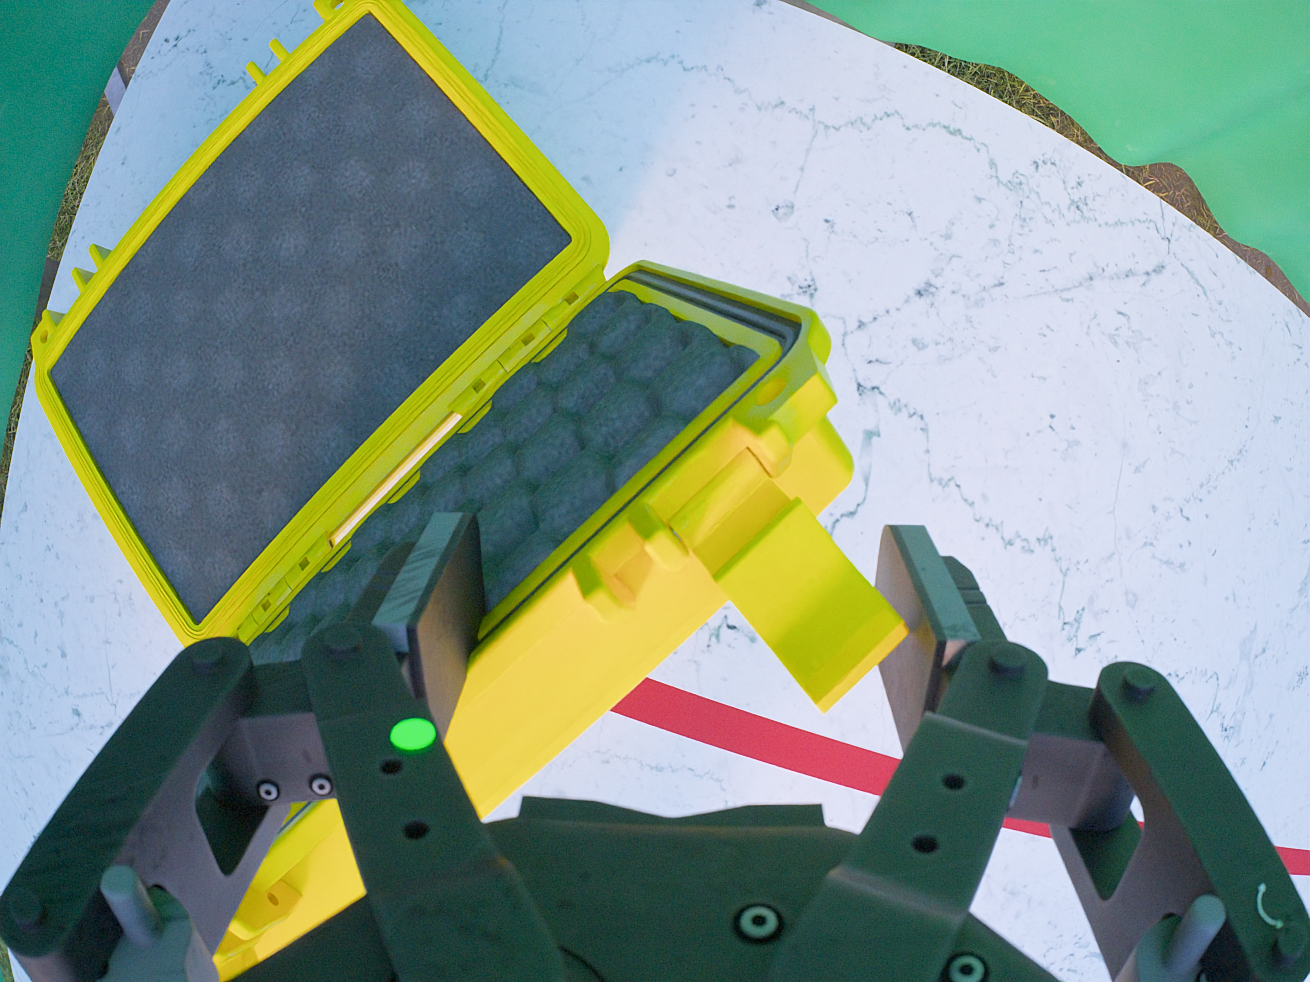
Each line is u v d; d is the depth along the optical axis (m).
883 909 0.058
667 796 0.345
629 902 0.070
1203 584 0.347
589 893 0.071
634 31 0.334
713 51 0.335
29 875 0.059
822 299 0.339
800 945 0.056
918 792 0.074
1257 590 0.348
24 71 0.252
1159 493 0.345
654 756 0.344
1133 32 0.252
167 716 0.087
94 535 0.336
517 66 0.333
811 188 0.338
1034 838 0.350
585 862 0.075
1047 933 0.352
